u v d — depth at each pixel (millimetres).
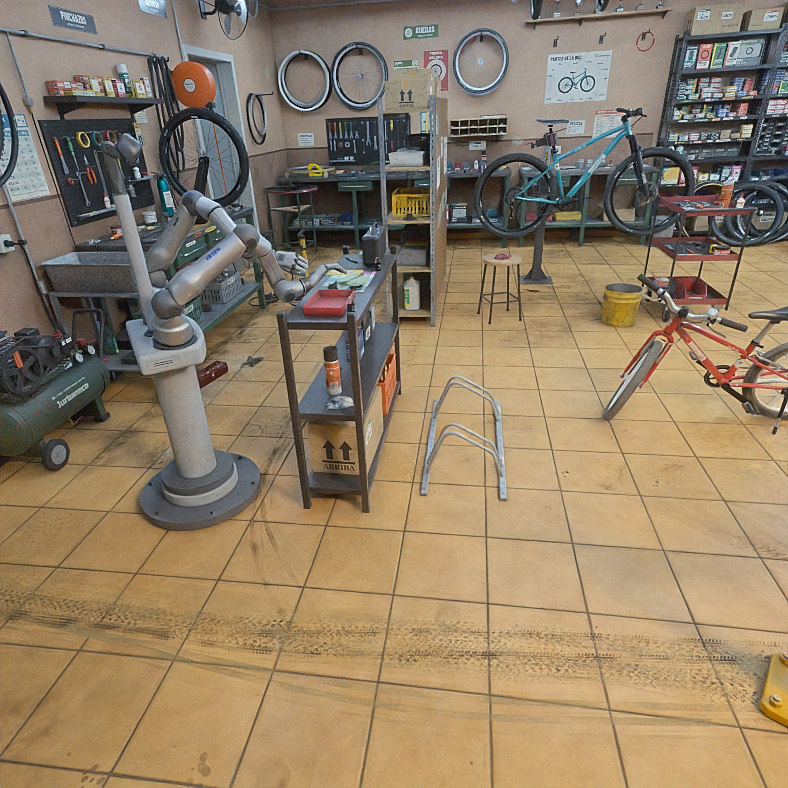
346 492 2403
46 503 2569
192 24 4842
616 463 2651
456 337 4210
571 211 7090
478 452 2784
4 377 2531
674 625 1828
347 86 6816
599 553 2128
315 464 2500
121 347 3969
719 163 6606
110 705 1664
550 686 1653
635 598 1931
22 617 1974
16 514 2503
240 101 5835
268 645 1821
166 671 1757
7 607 2023
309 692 1668
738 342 3888
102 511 2496
